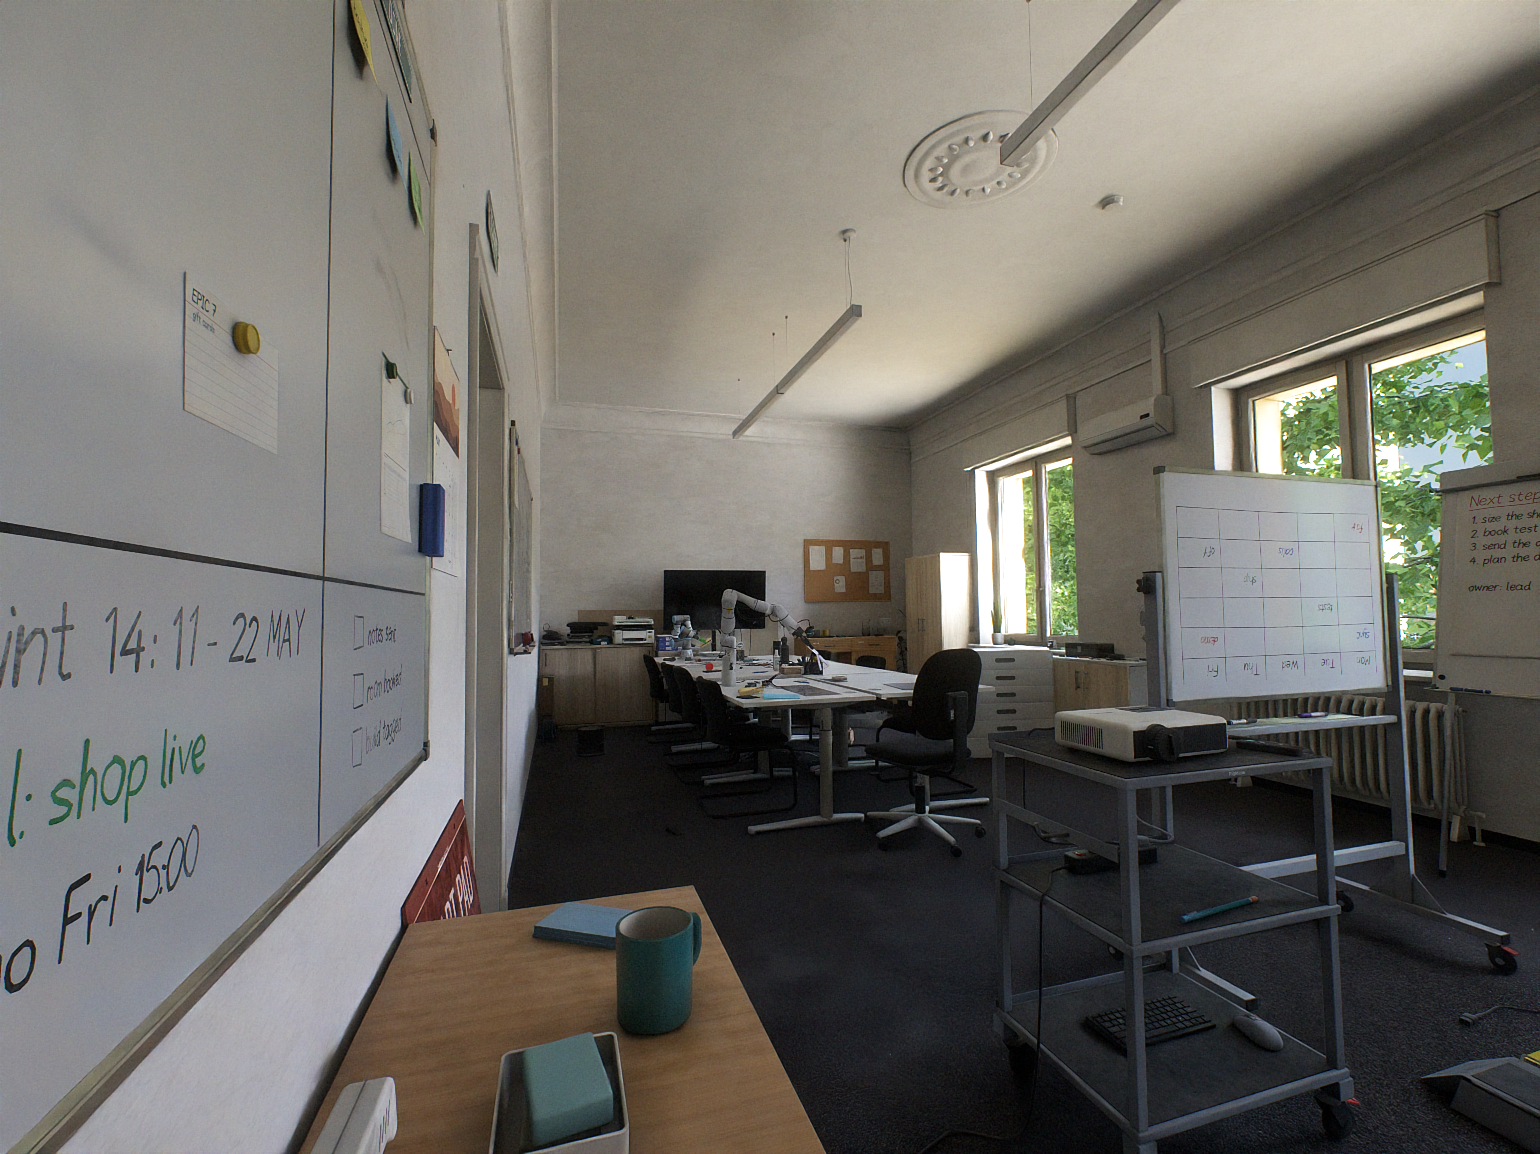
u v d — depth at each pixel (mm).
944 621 7494
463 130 1528
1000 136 3383
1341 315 3956
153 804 341
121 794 316
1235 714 4531
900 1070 1766
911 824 3516
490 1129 557
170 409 355
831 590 8564
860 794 4447
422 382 1007
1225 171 3693
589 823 3900
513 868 3183
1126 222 4168
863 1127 1573
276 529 489
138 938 329
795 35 2789
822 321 5530
